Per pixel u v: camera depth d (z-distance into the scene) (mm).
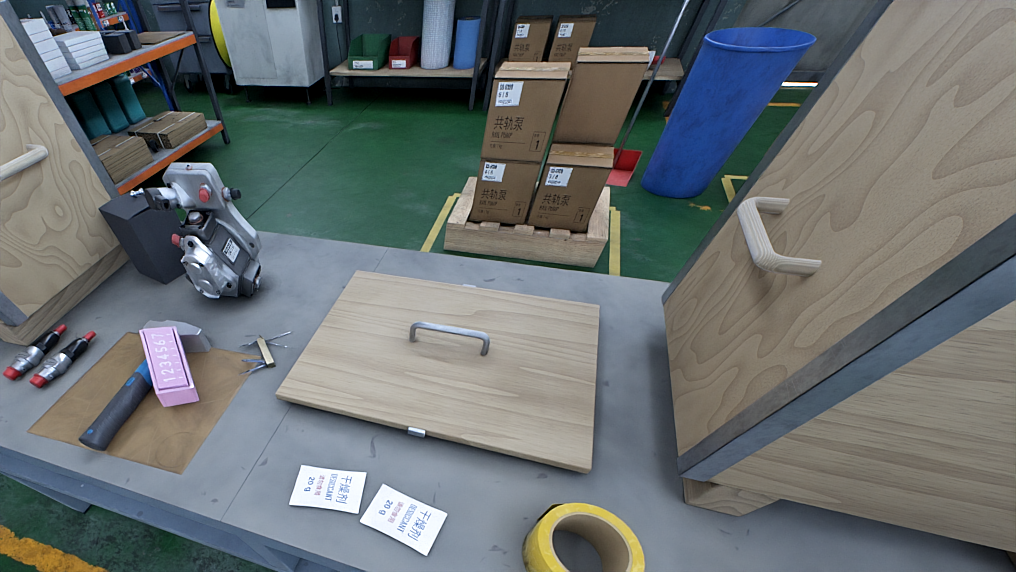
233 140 2904
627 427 467
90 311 676
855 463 292
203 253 568
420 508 414
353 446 476
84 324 655
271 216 2155
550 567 331
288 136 2882
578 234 1643
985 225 185
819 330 261
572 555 383
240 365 572
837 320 250
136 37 2101
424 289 613
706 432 349
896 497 306
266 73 3196
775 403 279
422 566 386
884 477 294
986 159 193
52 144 567
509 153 1478
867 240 245
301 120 3076
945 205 206
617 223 1888
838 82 311
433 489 435
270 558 598
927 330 205
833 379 244
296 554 444
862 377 237
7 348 630
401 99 3232
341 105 3237
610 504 412
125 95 2699
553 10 2773
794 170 333
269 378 553
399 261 708
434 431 452
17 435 520
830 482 316
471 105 2943
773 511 397
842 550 371
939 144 218
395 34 3154
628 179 2143
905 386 234
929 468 275
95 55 1963
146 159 2319
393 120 2944
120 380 569
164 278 702
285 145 2778
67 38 1870
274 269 718
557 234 1624
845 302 248
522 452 428
